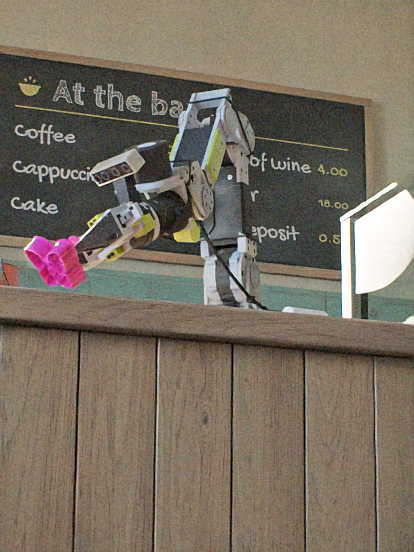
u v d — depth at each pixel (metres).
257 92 4.505
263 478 1.673
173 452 1.643
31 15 4.330
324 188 4.499
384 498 1.720
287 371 1.718
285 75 4.582
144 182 1.892
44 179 4.186
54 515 1.577
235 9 4.582
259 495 1.666
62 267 1.778
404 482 1.734
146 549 1.604
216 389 1.681
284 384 1.713
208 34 4.524
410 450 1.748
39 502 1.575
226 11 4.568
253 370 1.704
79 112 4.278
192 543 1.623
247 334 1.680
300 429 1.705
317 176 4.501
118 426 1.630
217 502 1.646
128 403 1.641
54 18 4.354
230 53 4.533
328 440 1.714
